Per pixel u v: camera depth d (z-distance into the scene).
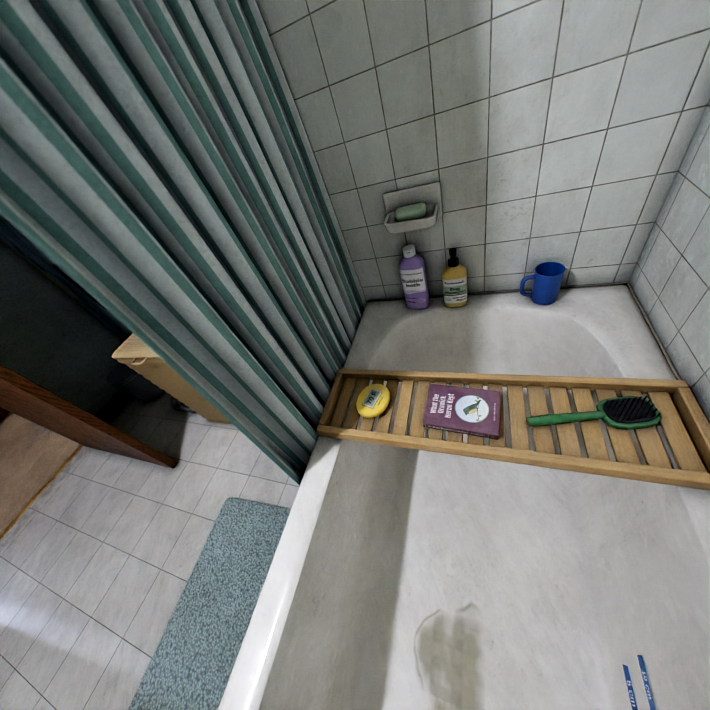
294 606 0.528
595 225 0.696
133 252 0.362
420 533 0.847
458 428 0.611
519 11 0.489
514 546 0.766
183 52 0.419
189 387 1.268
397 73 0.587
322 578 0.612
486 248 0.809
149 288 0.405
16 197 0.313
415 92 0.602
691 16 0.449
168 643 0.944
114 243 0.355
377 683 0.671
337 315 0.857
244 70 0.525
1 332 1.443
